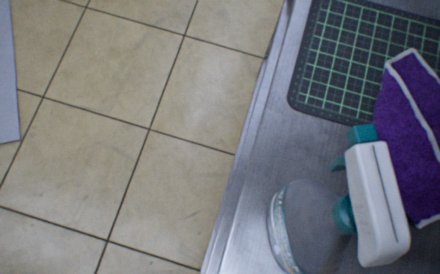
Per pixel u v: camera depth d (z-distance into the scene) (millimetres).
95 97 1490
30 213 1350
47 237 1328
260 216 523
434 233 525
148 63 1543
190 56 1559
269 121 565
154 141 1446
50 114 1463
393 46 608
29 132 1439
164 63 1545
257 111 958
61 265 1302
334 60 597
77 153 1421
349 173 287
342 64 595
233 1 1646
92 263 1308
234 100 1508
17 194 1368
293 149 554
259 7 1642
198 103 1499
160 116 1477
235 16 1624
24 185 1379
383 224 260
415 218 517
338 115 569
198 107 1494
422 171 519
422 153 525
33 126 1446
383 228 259
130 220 1356
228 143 1454
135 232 1344
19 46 1544
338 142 560
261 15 1630
